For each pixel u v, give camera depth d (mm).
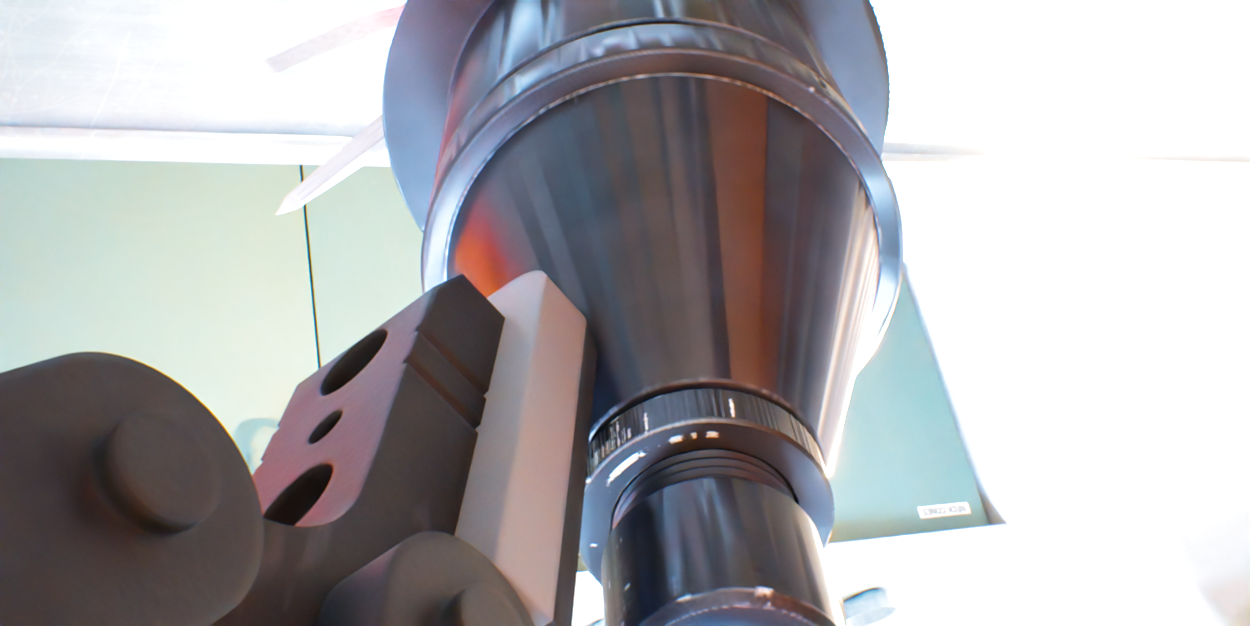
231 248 1545
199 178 1578
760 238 103
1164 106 680
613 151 108
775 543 80
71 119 514
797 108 116
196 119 530
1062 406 1615
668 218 102
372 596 56
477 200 117
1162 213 1461
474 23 153
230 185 1588
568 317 95
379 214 1641
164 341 1457
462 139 119
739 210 104
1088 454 1573
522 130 116
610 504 91
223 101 523
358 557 64
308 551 61
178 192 1559
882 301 128
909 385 1799
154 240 1516
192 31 481
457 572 62
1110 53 619
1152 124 697
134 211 1526
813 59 129
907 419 1767
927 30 569
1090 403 1569
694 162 107
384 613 55
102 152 527
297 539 61
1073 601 1599
